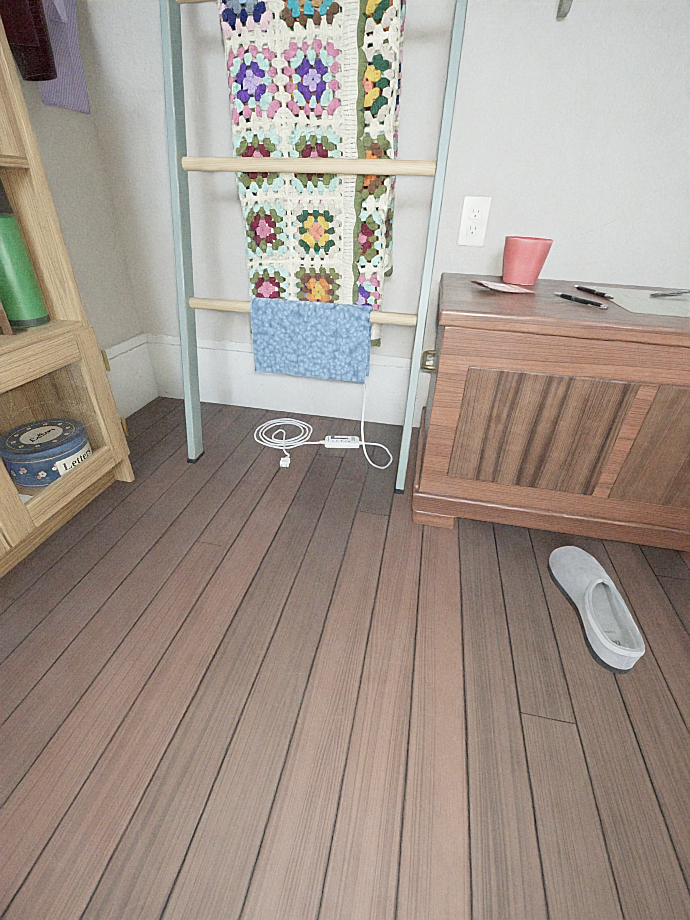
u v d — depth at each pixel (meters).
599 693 0.643
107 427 0.943
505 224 1.058
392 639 0.716
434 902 0.441
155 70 1.034
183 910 0.430
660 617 0.768
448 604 0.782
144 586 0.796
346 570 0.847
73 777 0.528
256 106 0.859
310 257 1.001
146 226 1.247
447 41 0.898
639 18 0.819
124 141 1.135
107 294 1.259
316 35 0.786
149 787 0.522
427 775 0.544
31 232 0.774
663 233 0.999
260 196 0.952
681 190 0.949
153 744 0.565
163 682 0.639
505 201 1.032
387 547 0.908
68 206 1.082
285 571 0.840
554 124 0.935
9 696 0.611
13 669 0.646
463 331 0.727
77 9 0.997
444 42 0.900
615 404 0.733
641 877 0.461
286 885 0.450
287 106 0.857
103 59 1.043
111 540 0.899
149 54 1.018
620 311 0.735
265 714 0.604
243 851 0.473
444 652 0.697
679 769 0.555
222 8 0.786
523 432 0.798
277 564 0.856
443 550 0.905
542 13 0.845
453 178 1.029
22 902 0.429
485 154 0.991
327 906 0.437
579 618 0.753
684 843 0.487
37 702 0.605
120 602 0.762
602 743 0.582
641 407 0.731
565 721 0.606
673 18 0.809
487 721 0.604
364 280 1.000
